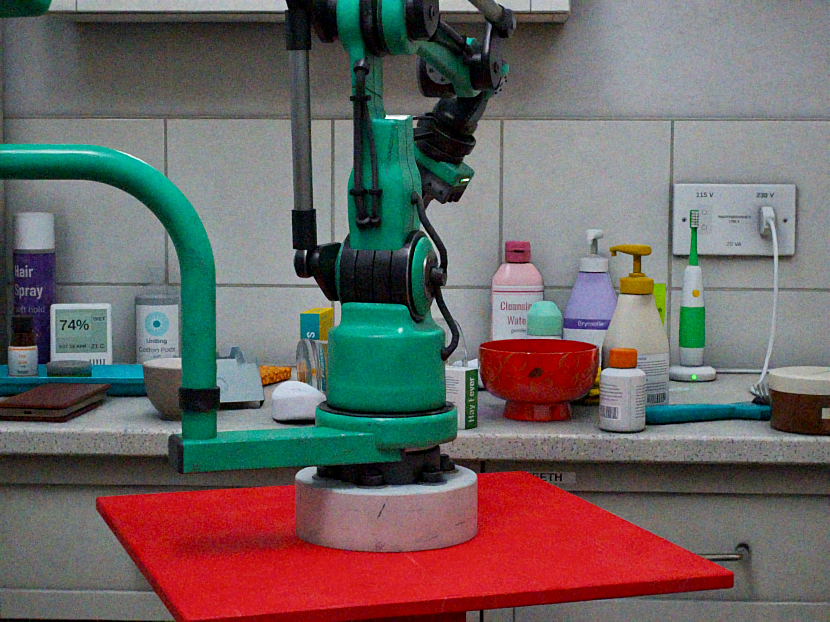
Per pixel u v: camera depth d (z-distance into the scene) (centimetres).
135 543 133.1
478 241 211.8
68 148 124.6
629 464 169.3
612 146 209.8
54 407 172.0
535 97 210.6
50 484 173.0
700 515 170.1
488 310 212.5
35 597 173.5
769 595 170.6
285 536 135.6
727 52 209.0
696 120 209.2
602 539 135.0
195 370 127.2
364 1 129.2
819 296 210.4
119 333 215.0
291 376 205.9
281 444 129.0
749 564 170.4
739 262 210.5
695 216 202.9
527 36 209.9
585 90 210.2
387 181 131.4
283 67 211.7
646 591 122.8
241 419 174.6
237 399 180.5
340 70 211.4
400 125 131.8
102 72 212.8
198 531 137.2
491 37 148.4
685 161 209.6
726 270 210.6
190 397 127.2
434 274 133.6
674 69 209.5
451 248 212.0
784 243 208.9
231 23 211.5
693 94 209.6
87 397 178.7
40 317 208.6
